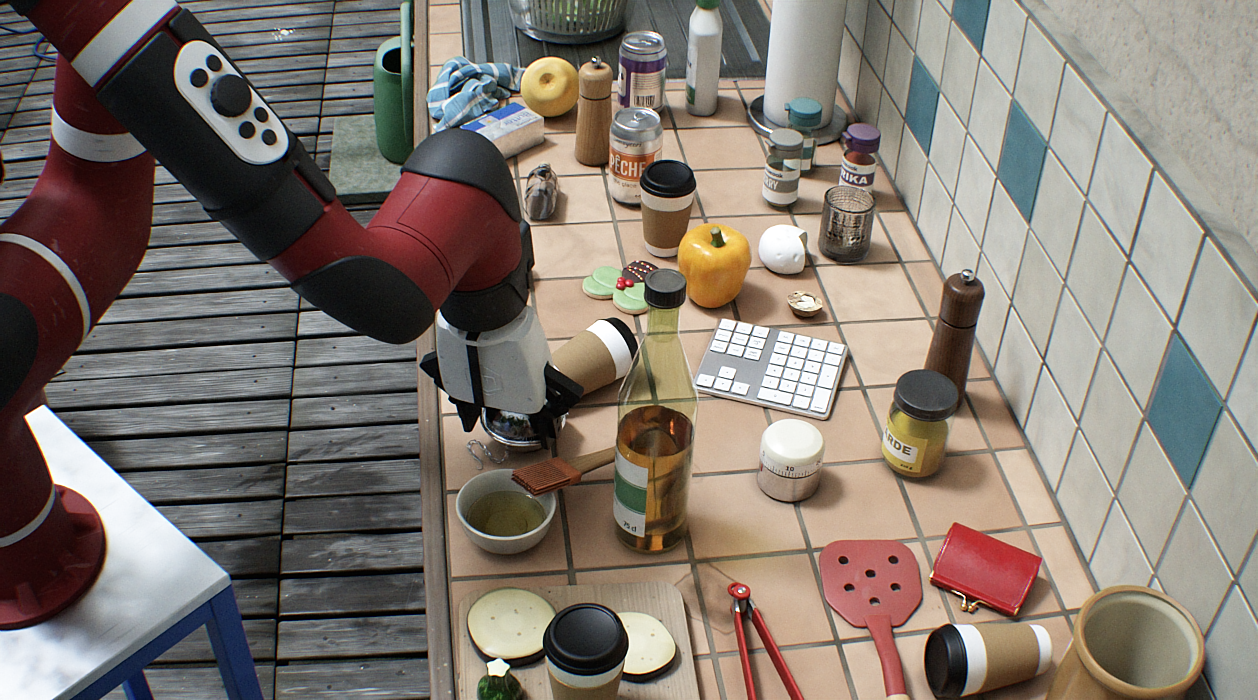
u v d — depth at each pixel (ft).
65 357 3.730
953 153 5.085
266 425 8.821
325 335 9.612
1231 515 3.224
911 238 5.513
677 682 3.672
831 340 4.966
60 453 4.730
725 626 3.906
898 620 3.919
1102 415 3.970
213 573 4.332
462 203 3.432
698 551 4.135
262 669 7.266
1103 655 3.583
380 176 11.032
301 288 3.222
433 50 6.682
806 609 3.965
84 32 2.829
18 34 13.547
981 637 3.632
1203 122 3.398
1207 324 3.310
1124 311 3.785
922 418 4.226
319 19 13.682
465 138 3.506
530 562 4.073
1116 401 3.871
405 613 7.691
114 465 8.450
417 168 3.463
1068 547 4.181
